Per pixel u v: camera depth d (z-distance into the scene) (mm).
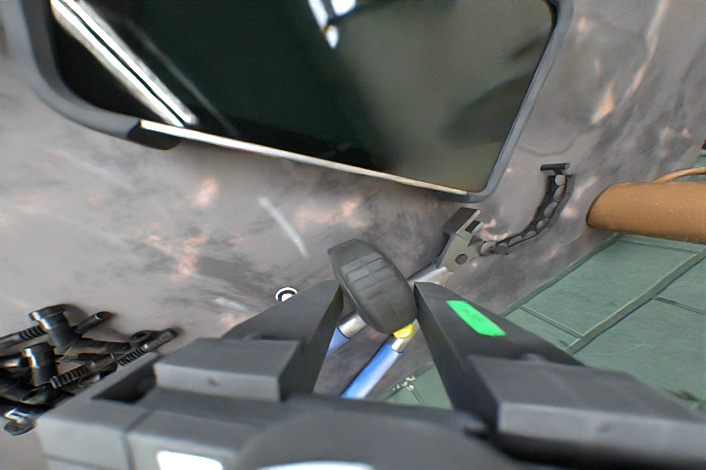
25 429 118
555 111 171
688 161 295
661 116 226
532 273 273
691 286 227
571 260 297
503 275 250
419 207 163
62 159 87
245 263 133
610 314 238
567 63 155
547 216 210
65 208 94
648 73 190
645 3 157
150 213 105
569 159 202
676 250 264
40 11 52
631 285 253
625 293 249
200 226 116
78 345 106
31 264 98
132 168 96
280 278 147
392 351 203
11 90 76
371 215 151
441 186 119
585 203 246
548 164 187
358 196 141
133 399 52
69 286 106
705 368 177
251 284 141
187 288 127
